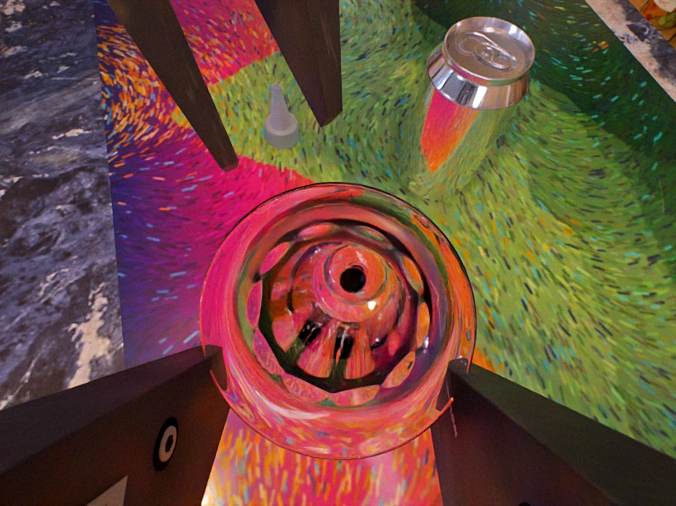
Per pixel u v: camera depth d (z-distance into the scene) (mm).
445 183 287
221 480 231
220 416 91
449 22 414
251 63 379
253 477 233
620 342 274
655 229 314
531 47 215
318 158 334
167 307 274
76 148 333
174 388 65
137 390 56
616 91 378
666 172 339
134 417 52
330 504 228
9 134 336
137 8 82
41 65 371
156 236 297
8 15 398
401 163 305
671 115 367
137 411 53
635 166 341
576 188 329
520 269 296
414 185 303
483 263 297
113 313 274
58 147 332
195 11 408
